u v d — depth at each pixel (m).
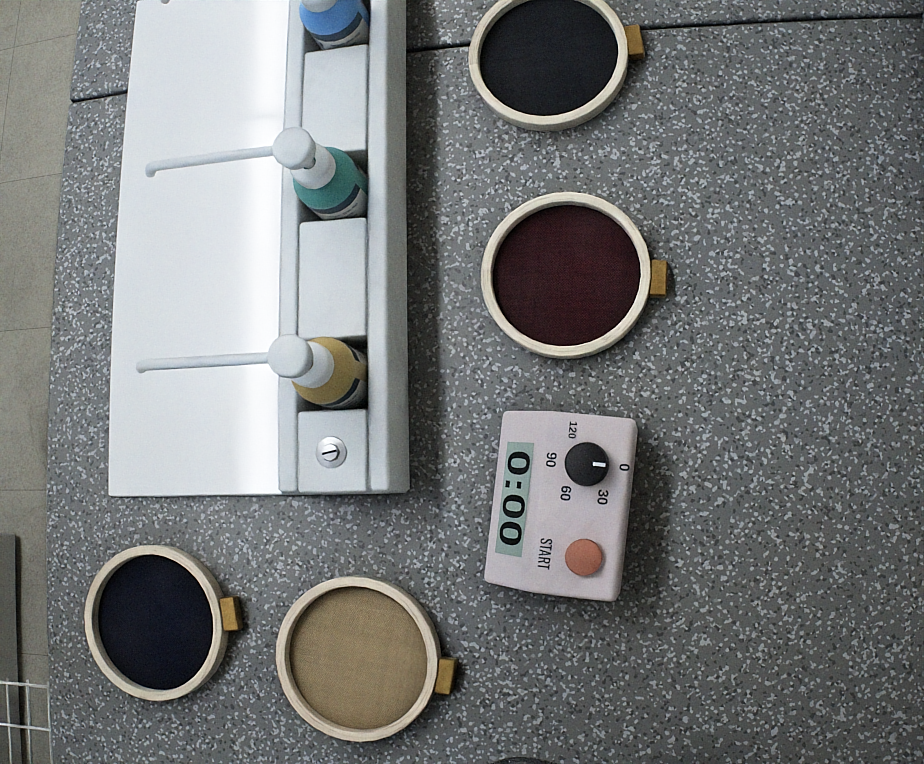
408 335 0.662
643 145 0.651
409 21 0.695
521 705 0.615
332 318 0.618
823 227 0.621
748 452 0.611
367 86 0.638
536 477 0.587
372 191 0.625
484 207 0.664
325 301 0.620
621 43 0.649
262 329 0.675
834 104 0.631
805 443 0.605
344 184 0.605
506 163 0.666
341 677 0.633
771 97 0.639
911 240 0.609
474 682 0.622
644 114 0.653
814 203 0.624
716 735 0.590
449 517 0.640
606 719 0.604
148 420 0.682
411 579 0.639
